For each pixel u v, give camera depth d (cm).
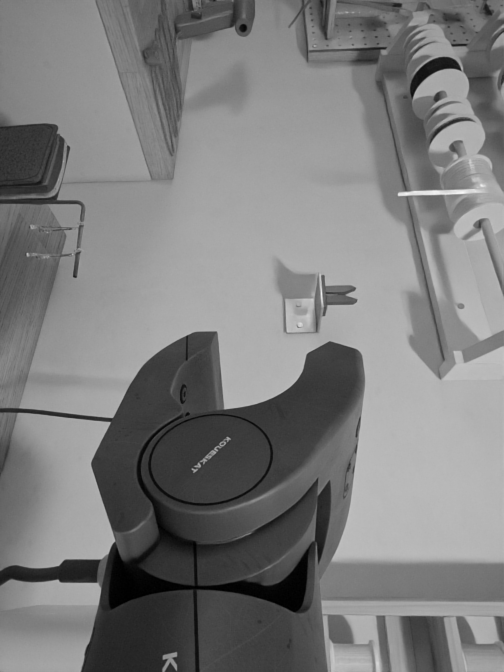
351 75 85.9
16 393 54.0
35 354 58.7
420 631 42.1
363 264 63.6
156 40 62.7
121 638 9.8
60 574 14.9
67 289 63.7
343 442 14.8
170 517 11.6
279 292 61.8
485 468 49.1
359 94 82.9
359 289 61.5
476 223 56.4
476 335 55.0
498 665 37.2
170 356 18.3
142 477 12.2
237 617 9.8
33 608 25.7
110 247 67.2
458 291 58.3
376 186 71.0
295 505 12.8
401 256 64.0
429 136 62.8
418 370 55.2
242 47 92.4
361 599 39.9
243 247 66.1
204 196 71.6
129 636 9.7
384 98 82.0
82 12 51.4
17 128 46.5
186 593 10.2
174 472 12.3
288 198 70.6
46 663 19.9
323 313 54.2
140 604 10.3
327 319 59.4
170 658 9.0
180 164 75.6
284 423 14.0
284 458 12.7
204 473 12.3
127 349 58.4
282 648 9.7
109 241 67.8
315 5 94.3
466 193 54.5
